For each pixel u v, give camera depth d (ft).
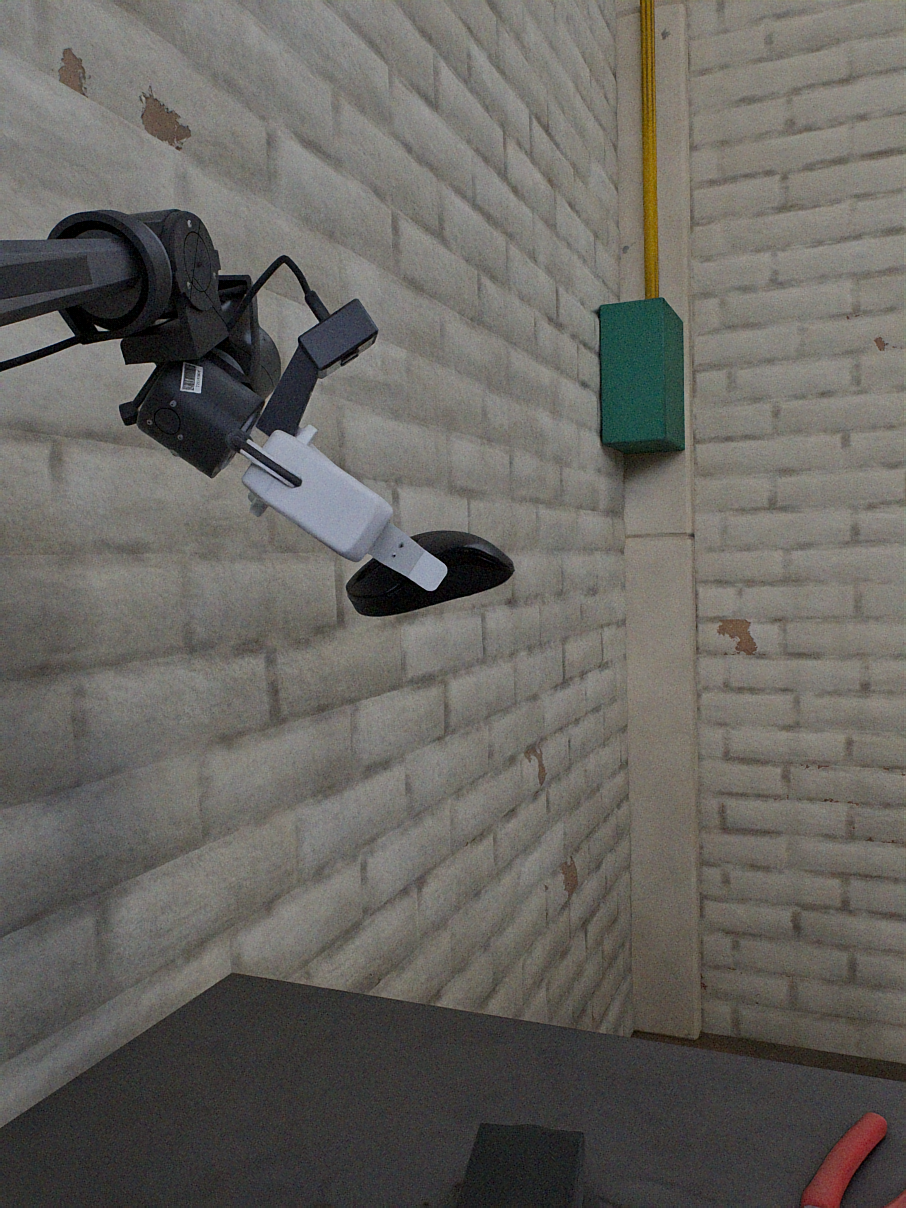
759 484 7.530
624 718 7.684
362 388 3.694
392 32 3.935
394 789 3.926
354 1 3.641
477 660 4.810
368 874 3.738
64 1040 2.317
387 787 3.869
